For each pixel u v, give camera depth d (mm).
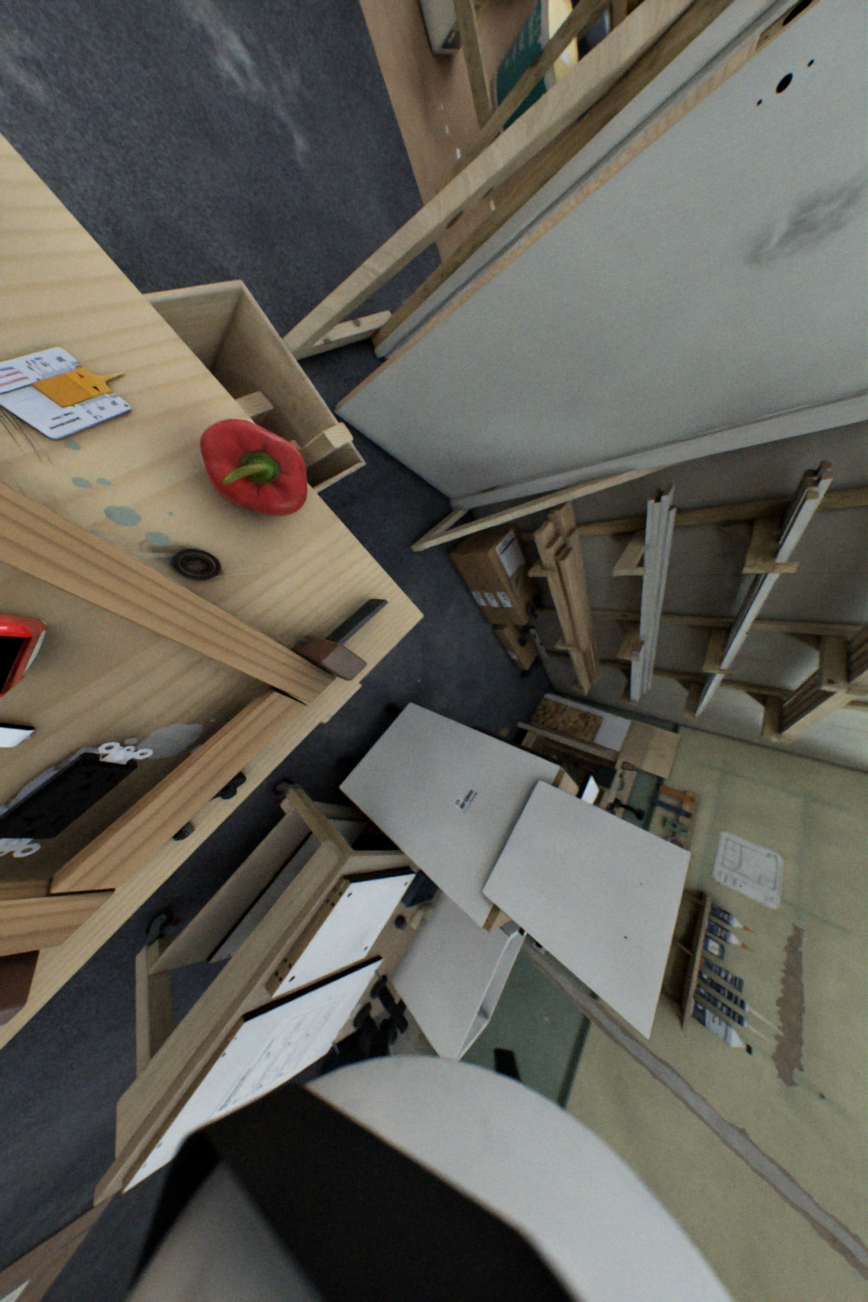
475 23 799
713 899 1908
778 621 1342
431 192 1060
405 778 1113
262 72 703
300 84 754
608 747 2723
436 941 1130
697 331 588
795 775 2174
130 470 216
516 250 523
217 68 654
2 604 190
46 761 220
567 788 986
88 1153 989
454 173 1017
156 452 224
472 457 1115
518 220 664
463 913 1158
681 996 1698
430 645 1655
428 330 676
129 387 207
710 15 435
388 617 428
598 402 787
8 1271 897
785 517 923
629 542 1211
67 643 214
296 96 754
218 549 265
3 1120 812
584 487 1043
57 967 253
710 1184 1322
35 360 176
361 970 915
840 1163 1253
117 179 597
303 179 802
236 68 673
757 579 1097
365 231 939
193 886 1031
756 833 2042
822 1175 1250
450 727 1203
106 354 197
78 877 206
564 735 2923
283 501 238
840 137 360
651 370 679
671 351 632
